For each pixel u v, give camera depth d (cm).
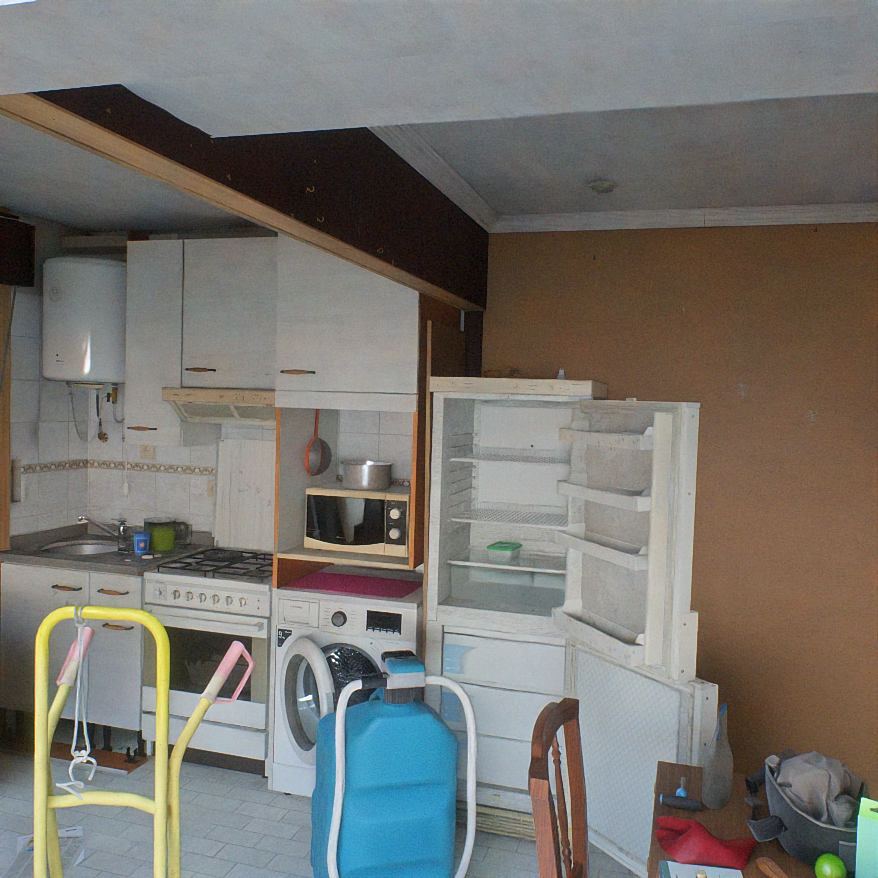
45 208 375.1
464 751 318.7
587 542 267.8
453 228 314.6
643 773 265.6
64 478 418.9
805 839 160.6
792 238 332.5
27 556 372.9
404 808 258.6
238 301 366.6
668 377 348.3
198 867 286.8
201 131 152.9
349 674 373.8
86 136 130.4
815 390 332.0
